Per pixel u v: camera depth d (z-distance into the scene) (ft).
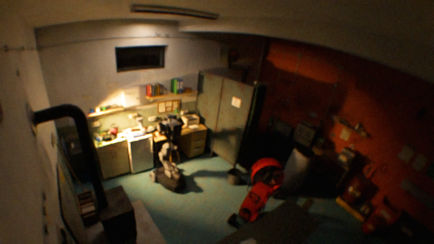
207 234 9.488
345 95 9.740
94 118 11.367
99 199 7.281
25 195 2.781
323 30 3.990
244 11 5.312
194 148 14.373
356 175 9.864
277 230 6.014
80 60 8.978
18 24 3.889
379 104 7.758
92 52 9.032
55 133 9.475
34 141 4.388
